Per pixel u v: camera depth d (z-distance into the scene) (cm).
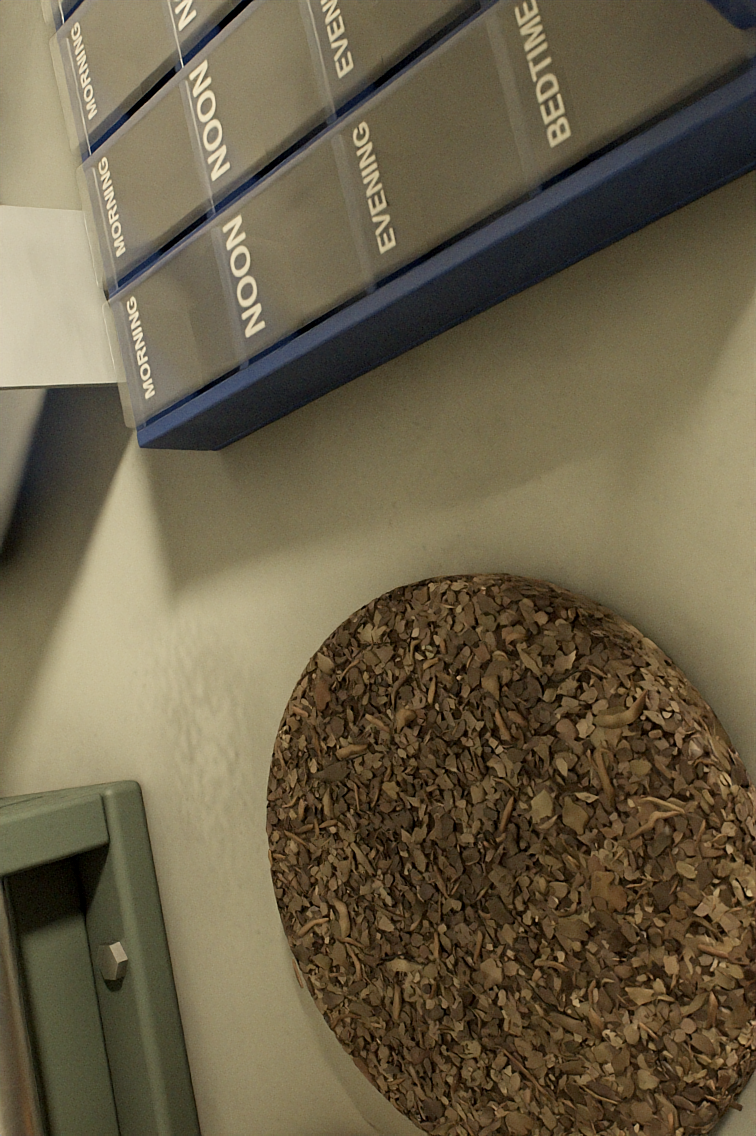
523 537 18.7
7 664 31.3
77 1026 26.1
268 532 23.2
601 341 17.5
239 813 24.5
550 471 18.3
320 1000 21.0
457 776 18.3
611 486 17.5
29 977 25.4
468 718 18.1
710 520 16.4
